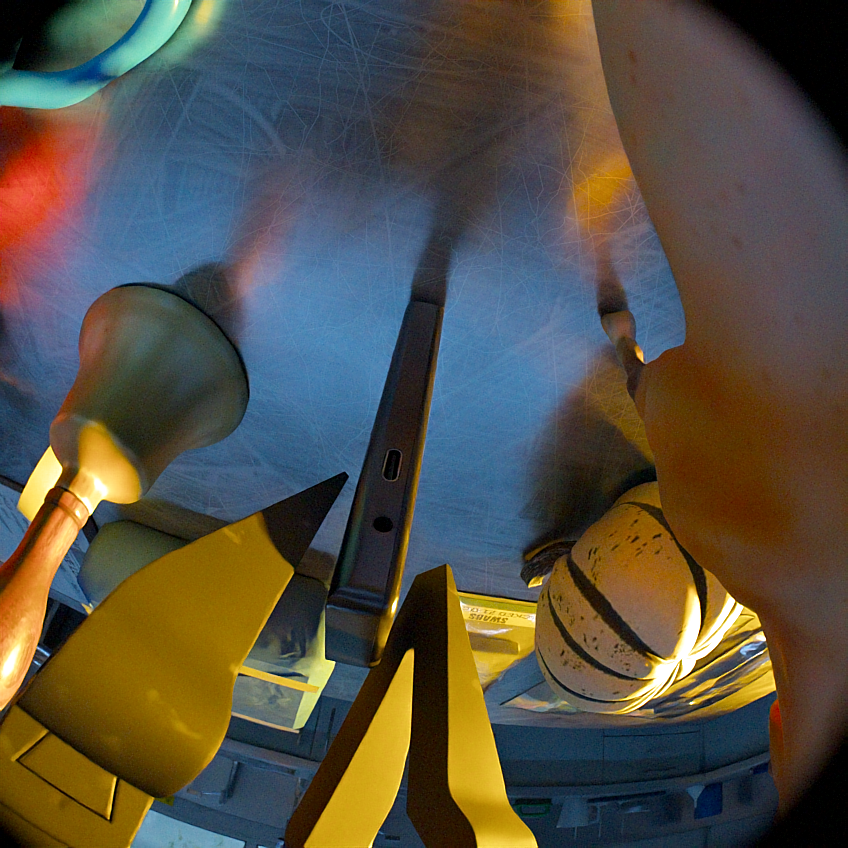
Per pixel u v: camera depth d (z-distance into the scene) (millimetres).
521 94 99
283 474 220
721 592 136
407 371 121
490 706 444
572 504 206
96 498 142
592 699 165
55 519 125
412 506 94
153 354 155
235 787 1671
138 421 147
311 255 143
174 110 110
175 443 165
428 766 75
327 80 103
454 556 247
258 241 142
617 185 111
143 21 77
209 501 247
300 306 157
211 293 157
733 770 1263
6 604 99
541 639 179
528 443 185
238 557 69
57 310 170
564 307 142
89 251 148
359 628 84
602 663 150
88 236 144
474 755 78
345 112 109
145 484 153
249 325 165
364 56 97
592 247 126
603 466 187
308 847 77
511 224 127
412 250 138
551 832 1698
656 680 149
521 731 1589
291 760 1351
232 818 1569
